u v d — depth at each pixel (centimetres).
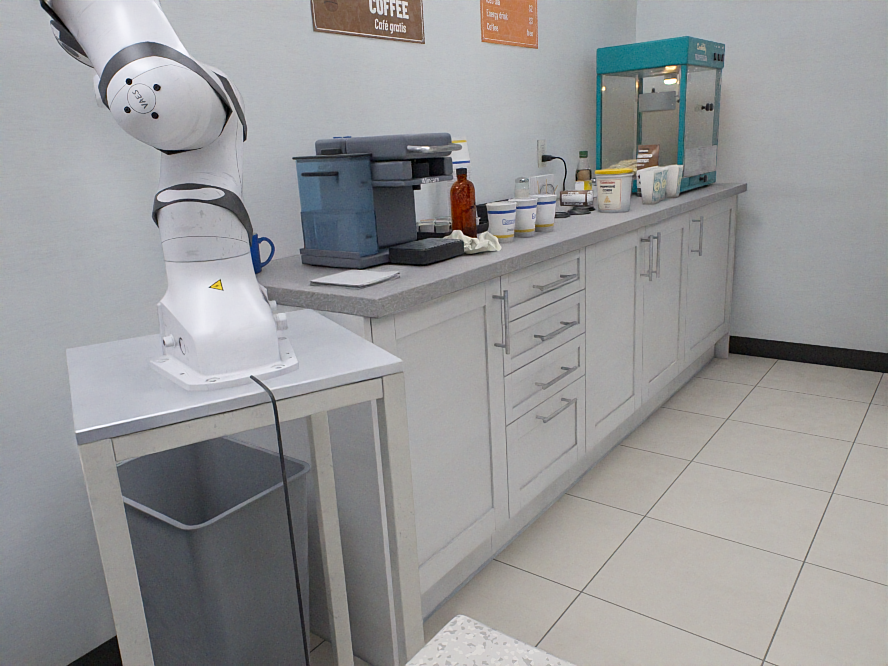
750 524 216.7
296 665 152.8
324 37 198.1
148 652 82.1
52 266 146.8
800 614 176.8
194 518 167.4
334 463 156.8
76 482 156.2
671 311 290.8
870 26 307.4
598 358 236.8
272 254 172.3
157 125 78.1
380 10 214.3
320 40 197.0
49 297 147.0
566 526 220.7
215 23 170.4
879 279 328.5
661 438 279.2
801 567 195.0
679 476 248.3
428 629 178.2
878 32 306.3
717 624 174.6
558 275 206.3
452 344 166.8
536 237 205.2
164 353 95.2
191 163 91.6
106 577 78.0
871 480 239.1
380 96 218.8
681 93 294.0
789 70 329.1
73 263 150.1
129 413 77.4
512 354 190.2
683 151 300.6
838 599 181.6
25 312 143.7
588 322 225.1
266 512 137.4
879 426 279.8
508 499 196.5
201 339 84.6
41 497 150.7
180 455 163.3
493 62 265.8
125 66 77.0
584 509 230.0
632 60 301.9
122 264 158.6
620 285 244.5
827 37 317.4
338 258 170.5
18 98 138.4
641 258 255.1
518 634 174.6
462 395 172.8
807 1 318.6
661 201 283.0
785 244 348.3
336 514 130.6
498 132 274.2
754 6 331.3
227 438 162.3
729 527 215.6
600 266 229.3
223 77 89.2
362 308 139.0
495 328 180.1
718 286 341.6
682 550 205.2
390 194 179.0
